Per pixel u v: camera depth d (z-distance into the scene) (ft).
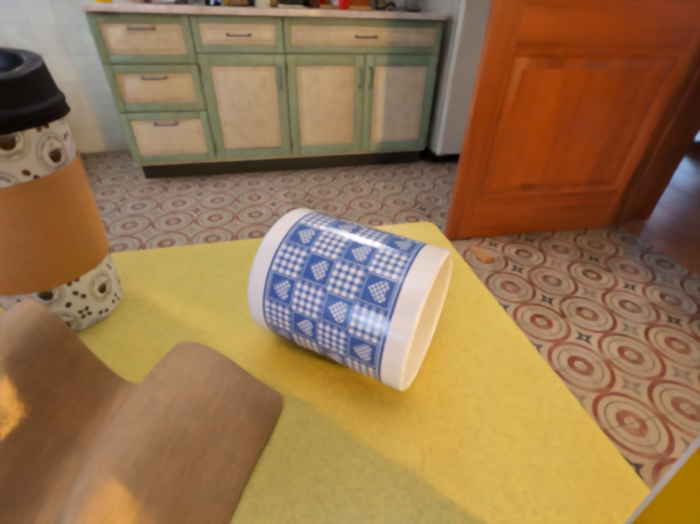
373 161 8.240
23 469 0.501
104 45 5.768
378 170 8.020
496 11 4.019
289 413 0.657
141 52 5.950
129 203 6.448
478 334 0.826
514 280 5.011
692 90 5.158
